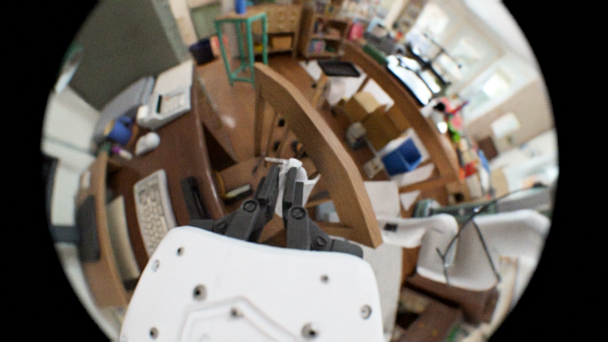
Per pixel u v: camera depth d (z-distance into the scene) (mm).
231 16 627
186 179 253
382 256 408
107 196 182
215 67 1495
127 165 246
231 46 1401
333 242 65
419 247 1019
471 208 512
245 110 1269
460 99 1812
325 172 250
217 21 622
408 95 557
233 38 1301
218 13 1492
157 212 220
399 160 1062
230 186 568
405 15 1413
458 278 87
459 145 526
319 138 216
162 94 325
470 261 84
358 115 1327
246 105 1295
